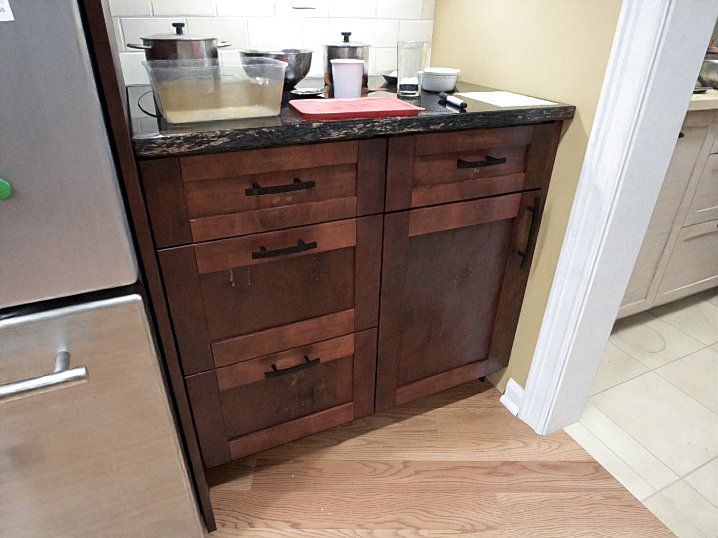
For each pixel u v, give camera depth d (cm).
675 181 149.3
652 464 127.5
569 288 115.6
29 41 48.9
